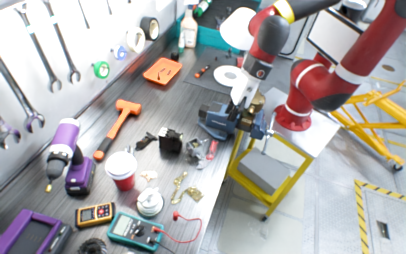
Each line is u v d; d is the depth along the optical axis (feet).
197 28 5.162
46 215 2.530
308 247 5.464
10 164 2.336
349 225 5.918
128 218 2.477
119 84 3.776
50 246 2.222
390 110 6.738
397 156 7.193
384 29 2.380
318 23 3.375
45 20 2.204
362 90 9.962
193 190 2.881
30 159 2.538
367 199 6.468
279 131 4.116
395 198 6.578
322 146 3.981
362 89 10.012
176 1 4.796
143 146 3.223
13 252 2.161
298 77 3.364
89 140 3.236
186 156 3.218
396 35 2.413
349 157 7.413
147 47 4.258
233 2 6.393
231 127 3.394
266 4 9.844
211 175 3.058
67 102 2.894
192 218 2.662
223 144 3.422
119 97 3.866
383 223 6.094
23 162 2.476
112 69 3.455
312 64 3.283
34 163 2.630
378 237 5.786
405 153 7.767
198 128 3.583
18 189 2.534
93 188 2.783
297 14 2.652
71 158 2.453
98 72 2.917
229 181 6.411
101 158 3.012
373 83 10.399
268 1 9.742
